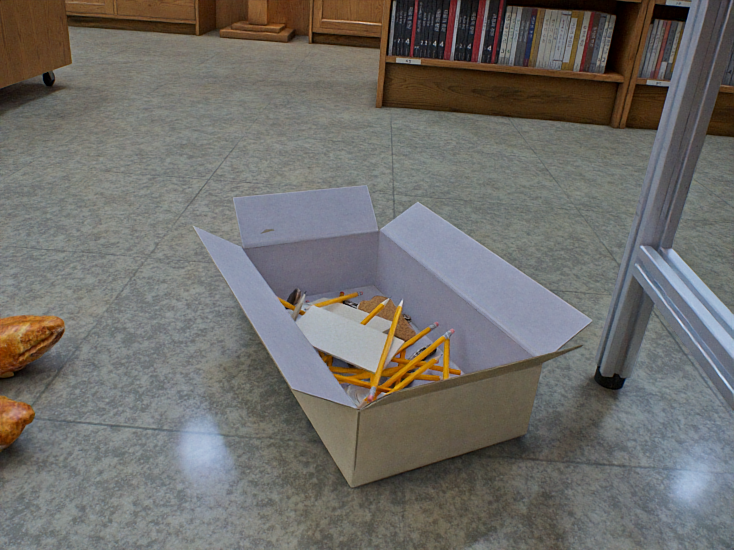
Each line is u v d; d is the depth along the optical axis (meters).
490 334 0.833
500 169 1.827
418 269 0.978
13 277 1.058
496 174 1.780
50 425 0.748
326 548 0.623
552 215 1.518
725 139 2.428
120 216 1.321
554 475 0.736
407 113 2.392
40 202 1.357
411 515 0.668
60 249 1.164
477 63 2.360
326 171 1.690
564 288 1.174
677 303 0.690
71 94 2.284
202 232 0.923
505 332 0.804
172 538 0.619
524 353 0.775
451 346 0.923
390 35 2.344
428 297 0.962
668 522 0.683
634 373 0.938
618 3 2.472
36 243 1.179
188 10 3.878
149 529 0.627
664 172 0.760
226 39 3.888
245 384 0.847
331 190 1.061
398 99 2.461
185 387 0.832
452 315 0.909
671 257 0.772
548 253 1.313
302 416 0.798
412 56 2.376
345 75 3.037
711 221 1.567
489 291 0.866
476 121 2.360
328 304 0.962
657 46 2.334
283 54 3.497
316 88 2.697
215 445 0.740
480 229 1.403
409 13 2.312
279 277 1.029
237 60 3.206
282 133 2.003
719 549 0.654
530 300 0.822
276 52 3.546
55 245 1.177
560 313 0.786
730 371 0.577
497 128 2.284
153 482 0.682
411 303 1.012
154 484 0.679
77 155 1.661
